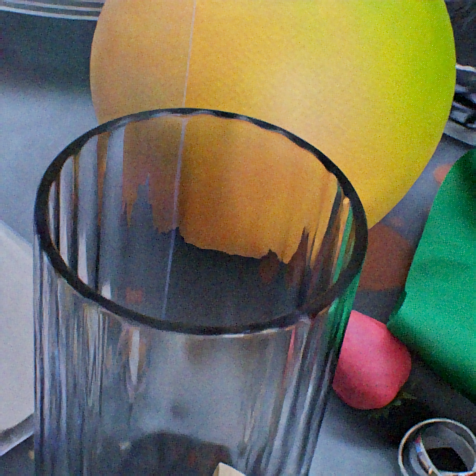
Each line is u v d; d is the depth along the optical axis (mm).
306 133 352
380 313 401
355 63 351
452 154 458
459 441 361
